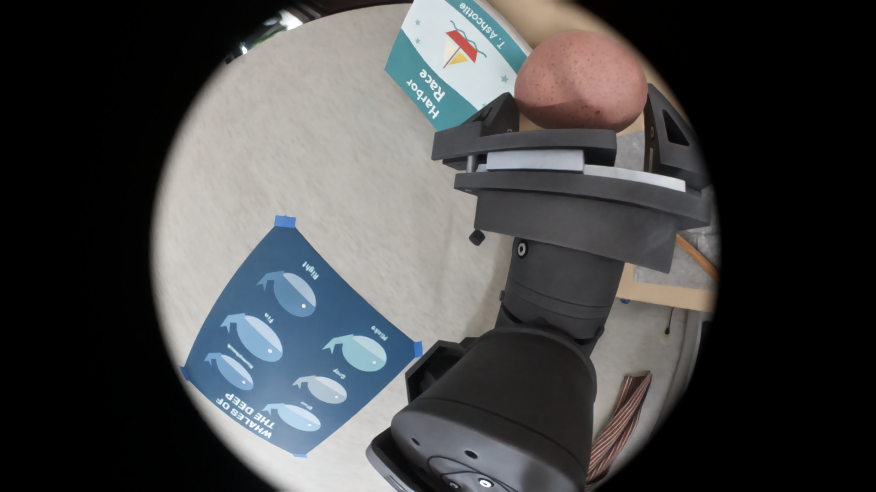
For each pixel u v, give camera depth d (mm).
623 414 382
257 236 284
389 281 410
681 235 156
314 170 329
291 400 301
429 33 193
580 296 56
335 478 319
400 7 349
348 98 341
